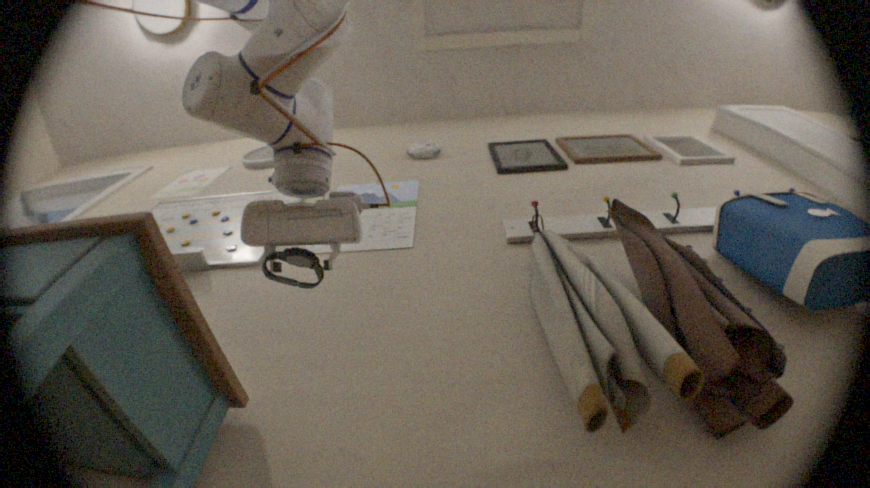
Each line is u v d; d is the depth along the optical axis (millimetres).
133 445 394
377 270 868
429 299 767
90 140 1986
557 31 1723
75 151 2017
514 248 902
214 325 746
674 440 476
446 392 579
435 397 573
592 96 1896
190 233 1081
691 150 1346
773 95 1850
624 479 443
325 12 464
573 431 507
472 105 1927
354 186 1295
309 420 552
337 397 585
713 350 467
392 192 1228
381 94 1897
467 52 1792
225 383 521
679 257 642
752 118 1367
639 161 1311
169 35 1714
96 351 331
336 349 671
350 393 590
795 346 575
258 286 849
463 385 587
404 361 637
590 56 1792
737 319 487
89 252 362
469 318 712
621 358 480
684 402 522
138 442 402
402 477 473
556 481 452
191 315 453
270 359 660
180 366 455
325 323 730
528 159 1361
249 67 496
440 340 671
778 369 473
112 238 384
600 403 435
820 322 609
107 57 1747
